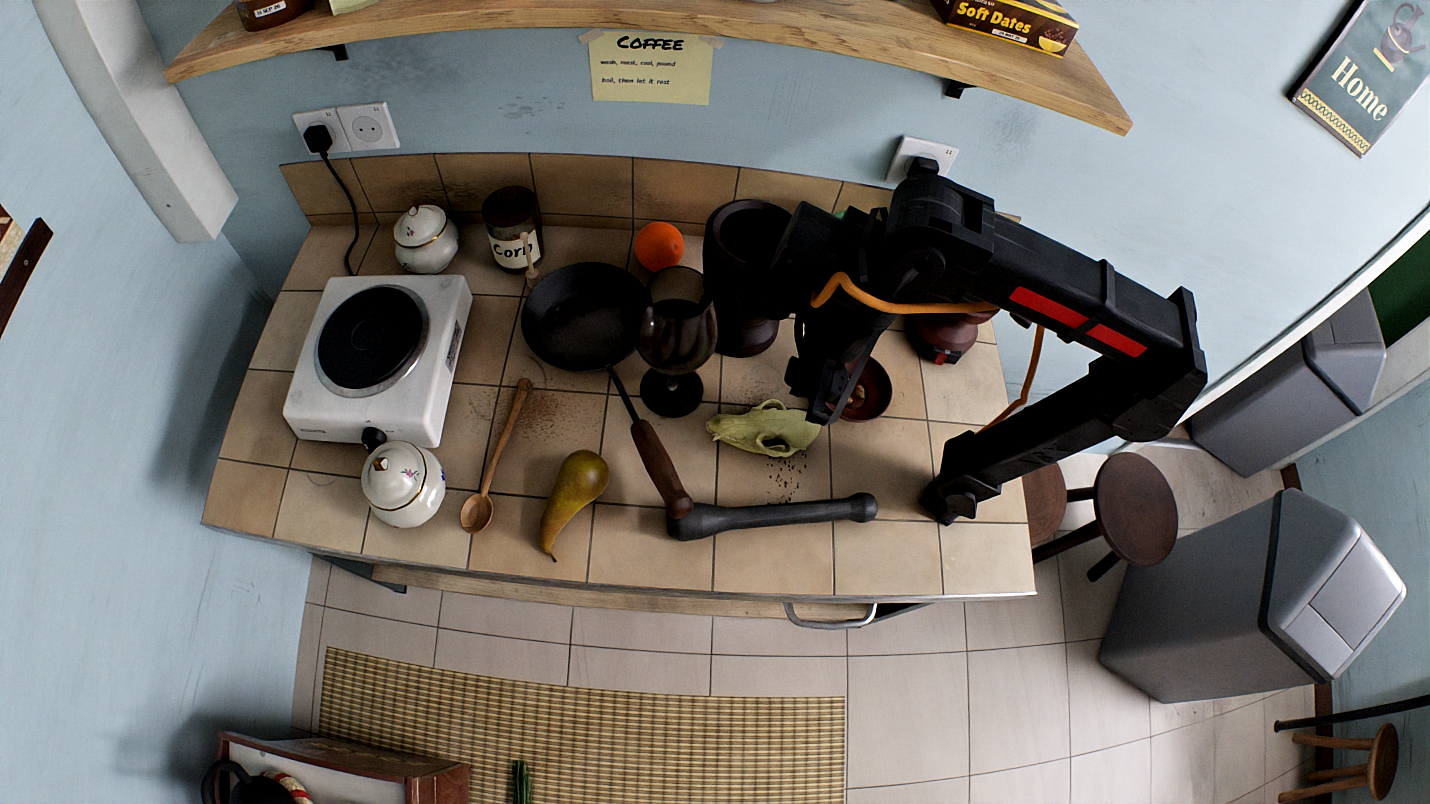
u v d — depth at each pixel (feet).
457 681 3.949
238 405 2.255
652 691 4.166
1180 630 3.691
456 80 2.061
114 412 1.935
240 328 3.056
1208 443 5.739
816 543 2.389
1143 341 1.221
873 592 2.329
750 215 2.323
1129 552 3.860
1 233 0.976
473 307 2.647
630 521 2.327
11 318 1.139
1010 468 1.944
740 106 2.265
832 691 4.326
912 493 2.538
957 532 2.486
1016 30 1.467
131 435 2.081
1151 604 4.280
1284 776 4.149
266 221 2.678
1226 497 5.641
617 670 4.197
